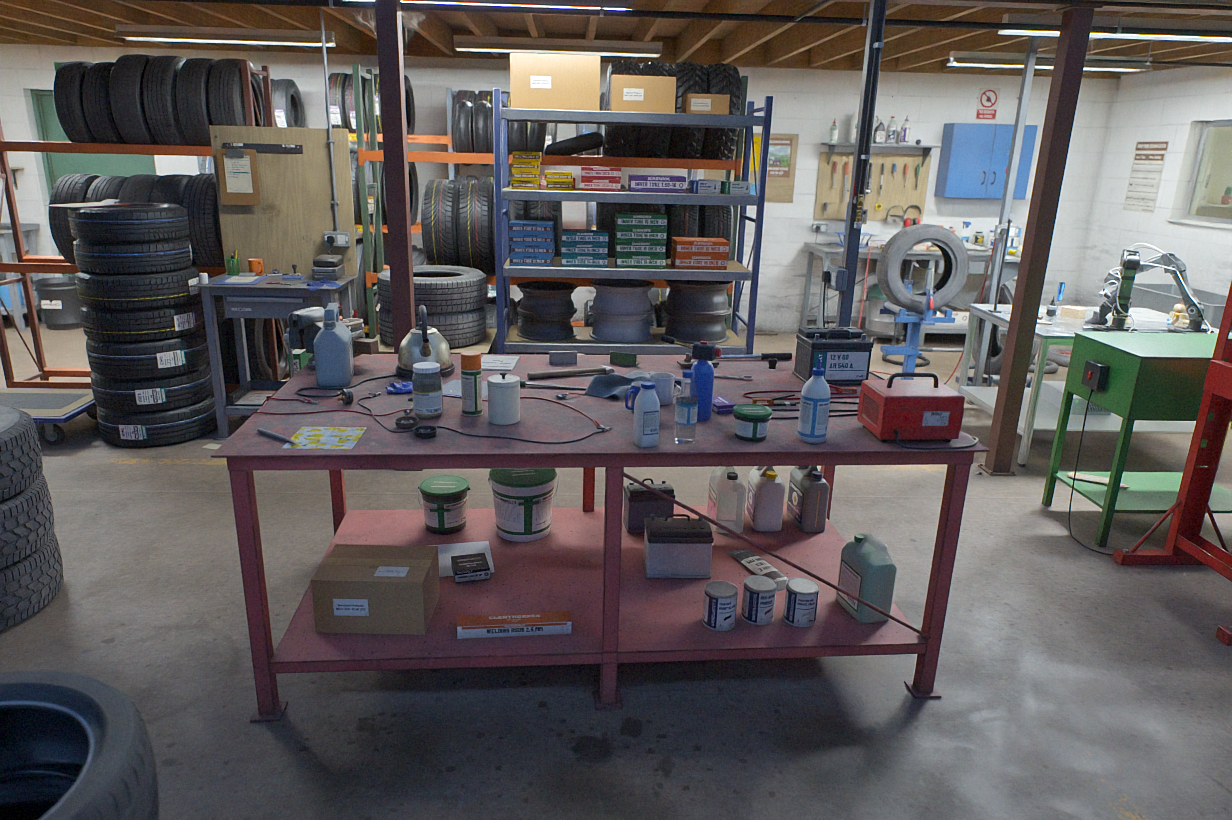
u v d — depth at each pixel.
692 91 5.028
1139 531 4.030
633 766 2.402
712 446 2.430
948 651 3.005
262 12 6.078
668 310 4.947
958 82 7.640
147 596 3.224
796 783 2.354
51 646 2.893
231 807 2.216
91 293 4.493
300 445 2.346
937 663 2.726
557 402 2.800
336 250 5.093
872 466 4.784
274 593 3.270
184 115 4.960
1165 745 2.548
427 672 2.805
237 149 4.866
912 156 7.804
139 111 4.946
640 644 2.644
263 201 4.988
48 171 7.639
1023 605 3.330
